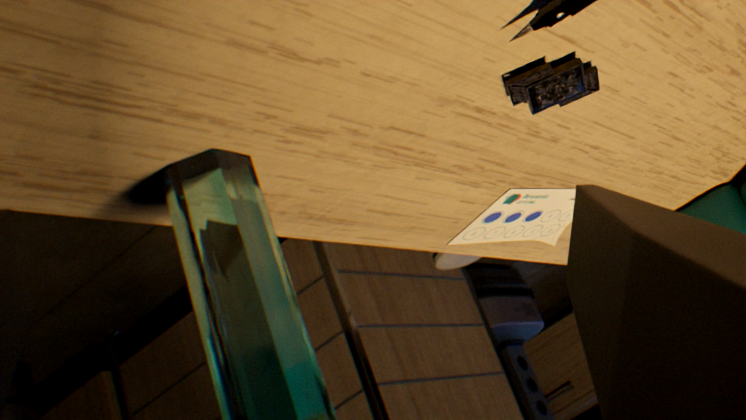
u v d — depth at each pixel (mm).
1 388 66
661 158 544
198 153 332
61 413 2562
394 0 309
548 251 593
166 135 315
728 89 503
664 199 610
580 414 4250
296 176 376
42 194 311
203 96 306
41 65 262
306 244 2303
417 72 352
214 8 274
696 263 58
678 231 65
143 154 318
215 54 292
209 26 280
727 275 55
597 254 75
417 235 479
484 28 347
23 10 243
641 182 563
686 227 67
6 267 67
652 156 535
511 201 495
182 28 275
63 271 2200
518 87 384
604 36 393
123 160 316
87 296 2347
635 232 65
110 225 2127
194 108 309
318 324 2233
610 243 71
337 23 306
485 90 386
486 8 337
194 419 2351
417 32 330
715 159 589
